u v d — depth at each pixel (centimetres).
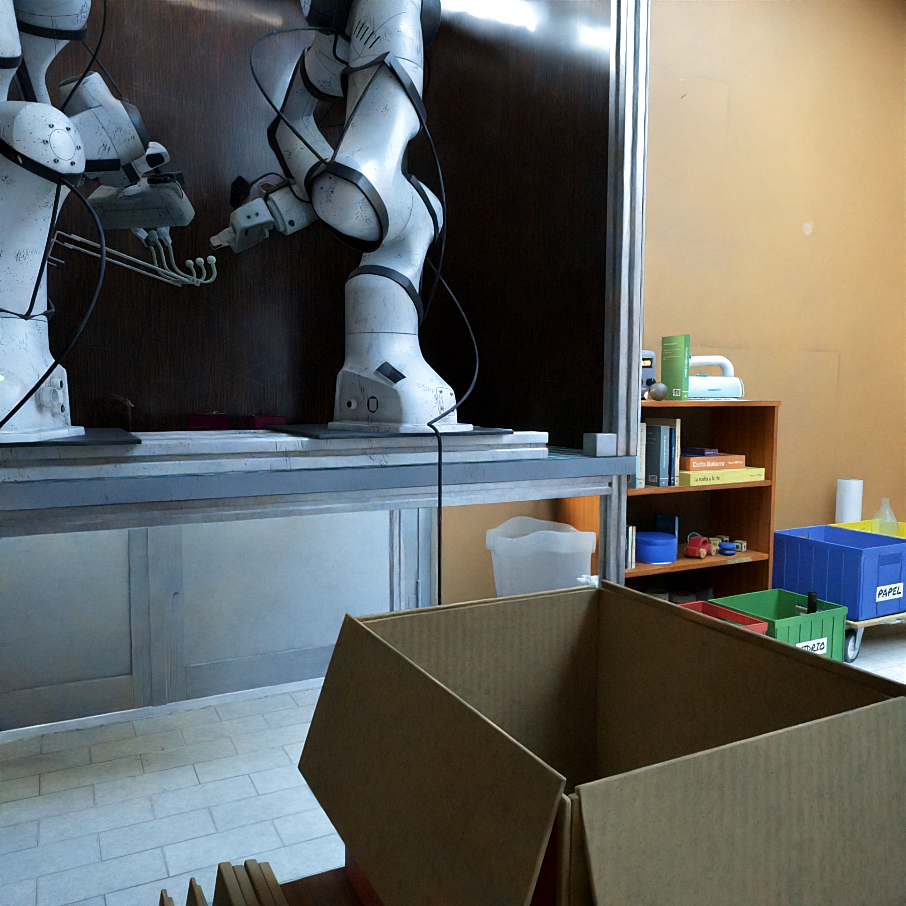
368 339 113.3
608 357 125.2
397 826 39.4
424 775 38.7
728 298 275.8
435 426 106.9
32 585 186.9
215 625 207.4
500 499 115.7
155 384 179.7
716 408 269.8
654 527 262.5
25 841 143.2
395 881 38.0
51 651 189.9
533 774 32.0
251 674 211.5
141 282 176.7
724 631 51.4
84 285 171.5
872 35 299.5
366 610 226.8
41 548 187.2
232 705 205.0
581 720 62.9
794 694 46.3
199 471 95.8
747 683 49.4
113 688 195.8
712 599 236.4
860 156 301.5
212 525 205.1
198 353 183.6
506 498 116.2
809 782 35.8
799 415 296.8
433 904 35.0
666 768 32.6
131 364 177.0
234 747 181.0
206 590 205.6
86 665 193.7
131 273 175.6
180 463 94.7
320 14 115.5
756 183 277.8
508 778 33.2
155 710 200.1
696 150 264.1
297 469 101.6
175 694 202.8
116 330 175.1
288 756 176.7
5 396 85.4
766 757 35.1
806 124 286.9
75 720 192.8
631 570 228.4
